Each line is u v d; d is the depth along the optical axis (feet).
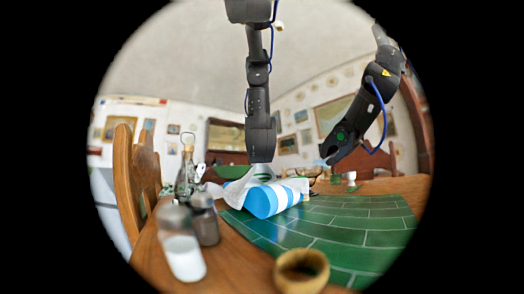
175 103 6.932
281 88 7.108
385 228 0.275
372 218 0.419
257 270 0.274
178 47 2.996
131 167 0.468
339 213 0.643
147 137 0.898
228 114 9.821
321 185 1.873
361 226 0.396
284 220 0.702
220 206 1.056
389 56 0.254
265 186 0.806
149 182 0.870
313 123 6.007
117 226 0.773
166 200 1.015
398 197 0.479
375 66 0.343
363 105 0.518
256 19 0.383
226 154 9.115
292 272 0.248
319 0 1.332
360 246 0.260
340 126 0.746
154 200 0.957
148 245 0.255
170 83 5.088
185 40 2.787
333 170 2.287
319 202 0.978
